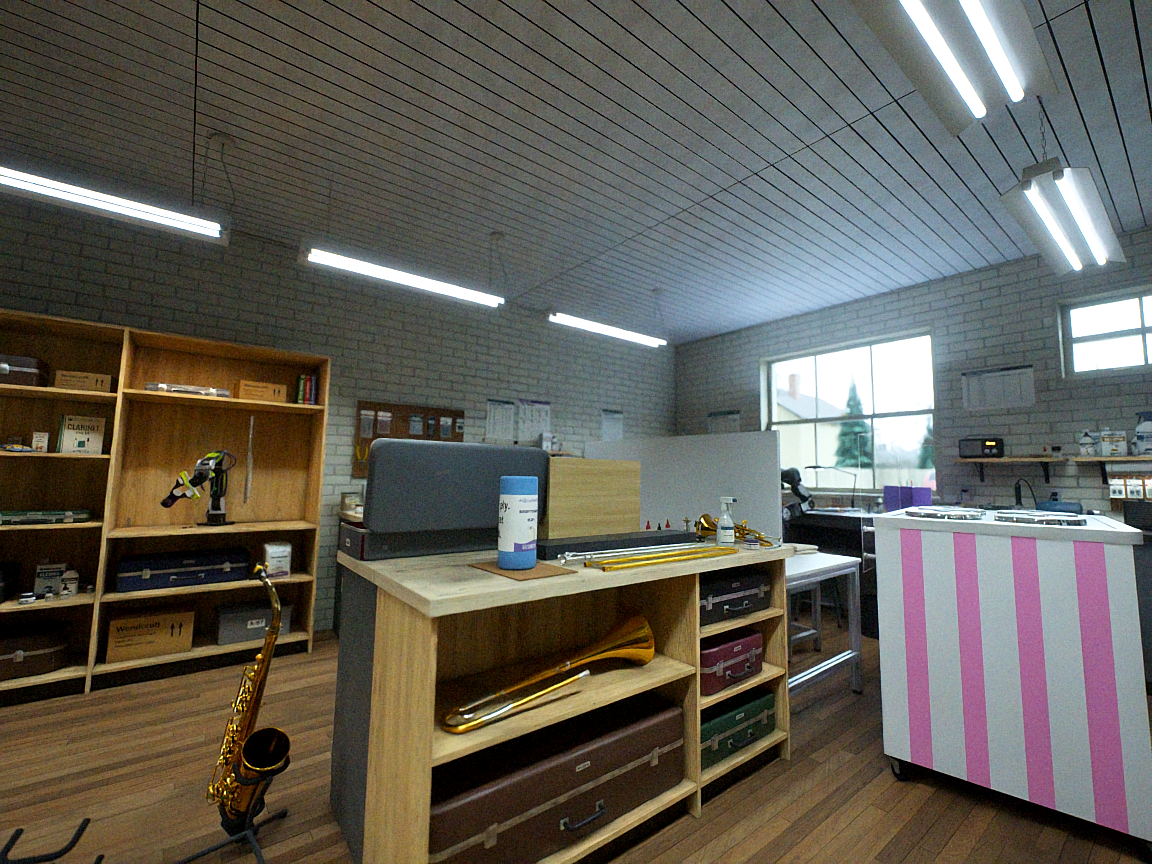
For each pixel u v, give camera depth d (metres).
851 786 1.880
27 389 2.486
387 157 2.624
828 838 1.605
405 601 1.268
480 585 1.302
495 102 2.223
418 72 2.065
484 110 2.273
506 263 3.915
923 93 1.478
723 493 2.481
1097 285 3.349
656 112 2.267
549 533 1.901
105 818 1.643
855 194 2.891
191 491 2.886
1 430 2.704
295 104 2.255
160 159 2.671
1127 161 2.557
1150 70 1.994
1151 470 2.970
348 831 1.542
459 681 1.590
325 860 1.480
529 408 4.844
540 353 4.972
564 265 3.935
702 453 2.597
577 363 5.263
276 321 3.570
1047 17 1.774
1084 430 3.283
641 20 1.812
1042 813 1.744
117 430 2.677
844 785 1.885
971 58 1.395
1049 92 1.474
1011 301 3.696
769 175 2.726
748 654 1.980
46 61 2.039
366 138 2.476
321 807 1.713
